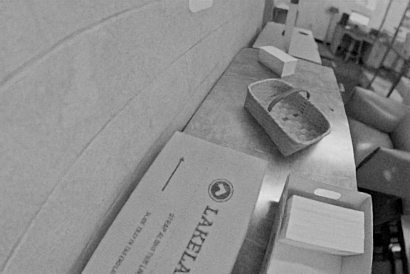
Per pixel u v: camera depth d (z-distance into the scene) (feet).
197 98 2.608
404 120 2.946
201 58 2.306
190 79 2.204
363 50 9.197
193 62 2.129
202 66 2.421
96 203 1.199
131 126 1.423
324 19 10.061
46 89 0.654
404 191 2.522
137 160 1.633
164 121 1.922
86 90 0.905
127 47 1.097
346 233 1.049
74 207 0.983
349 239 1.014
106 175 1.263
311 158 1.966
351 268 0.970
